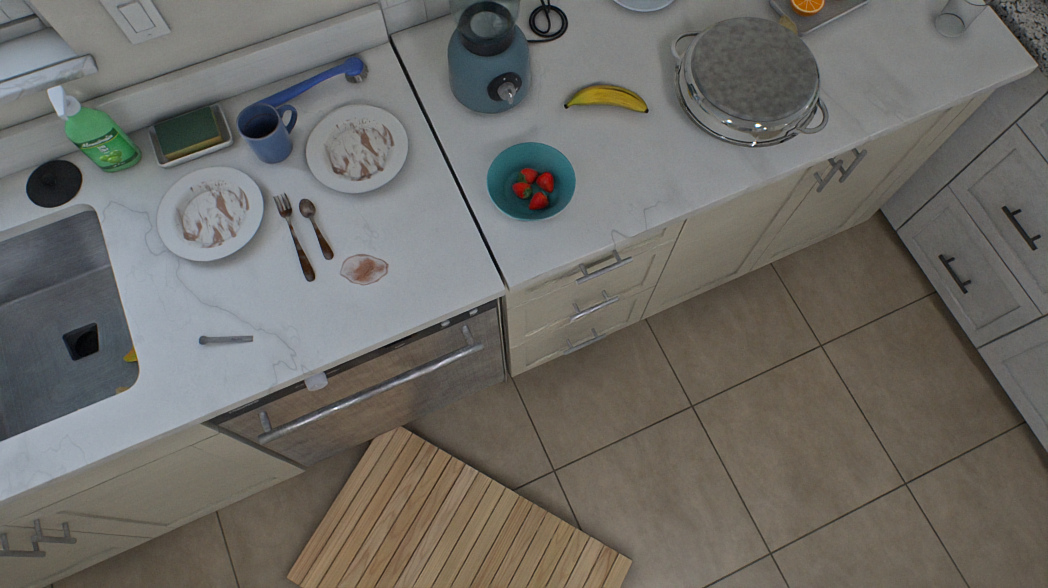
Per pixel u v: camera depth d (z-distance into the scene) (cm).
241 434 156.3
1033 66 159.5
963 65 159.2
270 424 149.3
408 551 204.4
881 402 225.7
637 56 158.5
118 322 159.2
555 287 160.7
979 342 218.8
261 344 134.3
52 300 160.7
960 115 178.4
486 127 151.5
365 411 181.3
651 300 207.2
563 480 215.7
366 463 212.7
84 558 189.1
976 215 200.4
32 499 135.6
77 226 149.6
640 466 217.6
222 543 207.9
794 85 145.2
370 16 149.8
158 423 128.9
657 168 148.8
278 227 142.6
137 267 139.2
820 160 152.5
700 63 146.6
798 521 212.9
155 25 131.7
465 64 141.2
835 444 220.9
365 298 137.8
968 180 198.2
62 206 143.4
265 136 149.0
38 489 126.6
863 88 156.6
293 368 132.8
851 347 231.8
